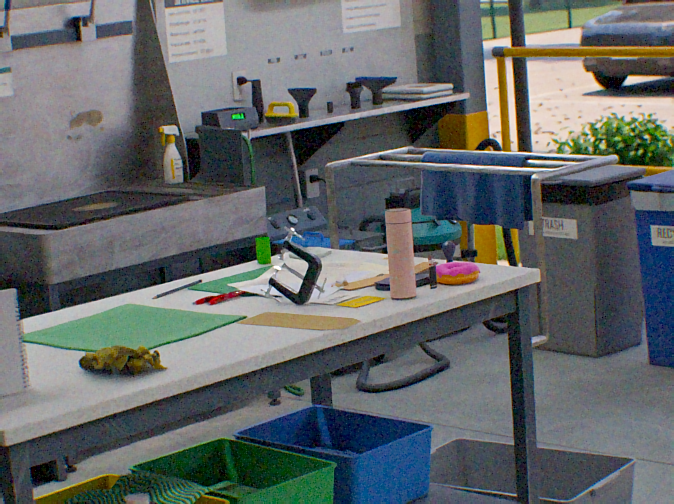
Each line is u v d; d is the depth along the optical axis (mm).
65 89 6391
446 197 4532
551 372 6613
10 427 3046
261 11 7066
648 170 7324
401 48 7673
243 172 6403
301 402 6467
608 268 6745
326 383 4582
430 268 3931
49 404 3184
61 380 3358
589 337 6774
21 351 3281
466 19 7685
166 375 3338
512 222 4391
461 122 7744
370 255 4399
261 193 6304
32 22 6261
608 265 6742
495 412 6137
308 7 7252
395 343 3781
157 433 6195
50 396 3242
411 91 7441
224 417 6341
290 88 7108
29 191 6310
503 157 4385
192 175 6768
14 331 3268
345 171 7503
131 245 5898
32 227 5874
